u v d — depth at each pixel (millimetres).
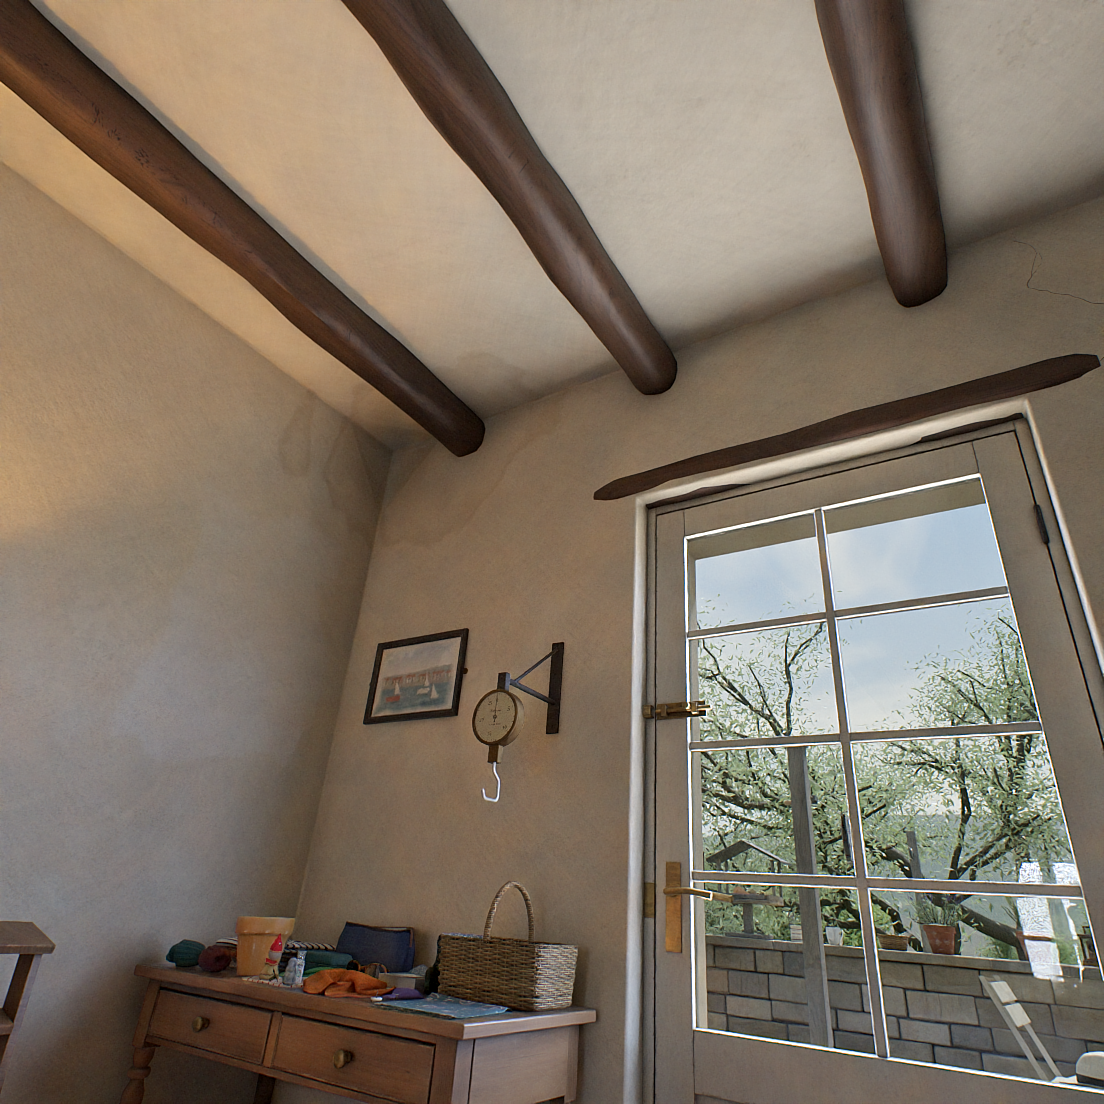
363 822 2328
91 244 2161
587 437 2524
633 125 1781
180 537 2221
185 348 2365
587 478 2439
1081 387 1691
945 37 1560
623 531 2256
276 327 2505
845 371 2063
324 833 2401
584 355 2521
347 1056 1430
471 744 2224
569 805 1952
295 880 2329
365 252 2188
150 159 1818
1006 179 1837
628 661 2044
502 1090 1395
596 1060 1640
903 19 1425
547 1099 1504
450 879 2057
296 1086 2042
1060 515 1603
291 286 2141
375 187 1987
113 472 2084
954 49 1580
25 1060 1650
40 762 1789
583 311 2120
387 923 2110
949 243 2016
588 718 2036
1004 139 1747
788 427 2087
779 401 2143
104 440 2080
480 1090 1346
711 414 2264
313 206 2056
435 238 2124
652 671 2077
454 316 2399
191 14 1626
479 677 2322
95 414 2072
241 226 2015
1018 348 1814
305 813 2410
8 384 1893
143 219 2138
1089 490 1588
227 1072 2029
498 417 2847
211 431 2387
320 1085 1444
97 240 2179
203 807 2118
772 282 2180
